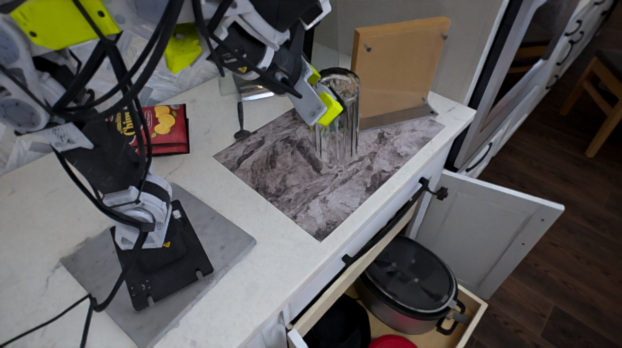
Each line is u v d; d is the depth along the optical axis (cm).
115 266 58.8
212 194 72.1
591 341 139.2
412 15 92.2
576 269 161.4
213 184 74.1
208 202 70.6
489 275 128.0
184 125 78.6
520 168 207.8
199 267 57.7
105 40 30.1
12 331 52.8
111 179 43.6
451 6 84.1
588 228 177.6
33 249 62.7
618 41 327.5
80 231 65.5
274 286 58.1
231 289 57.6
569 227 178.0
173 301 54.6
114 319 52.6
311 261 61.4
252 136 84.9
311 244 63.8
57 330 52.9
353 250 79.3
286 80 35.5
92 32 30.5
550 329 142.4
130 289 55.0
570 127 235.7
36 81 33.1
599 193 194.3
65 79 36.4
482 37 82.9
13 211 68.7
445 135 85.9
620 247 169.8
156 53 26.5
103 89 82.0
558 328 142.7
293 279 59.0
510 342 138.7
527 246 111.2
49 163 78.2
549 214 99.9
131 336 50.9
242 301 56.2
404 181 75.1
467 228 117.6
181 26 33.4
